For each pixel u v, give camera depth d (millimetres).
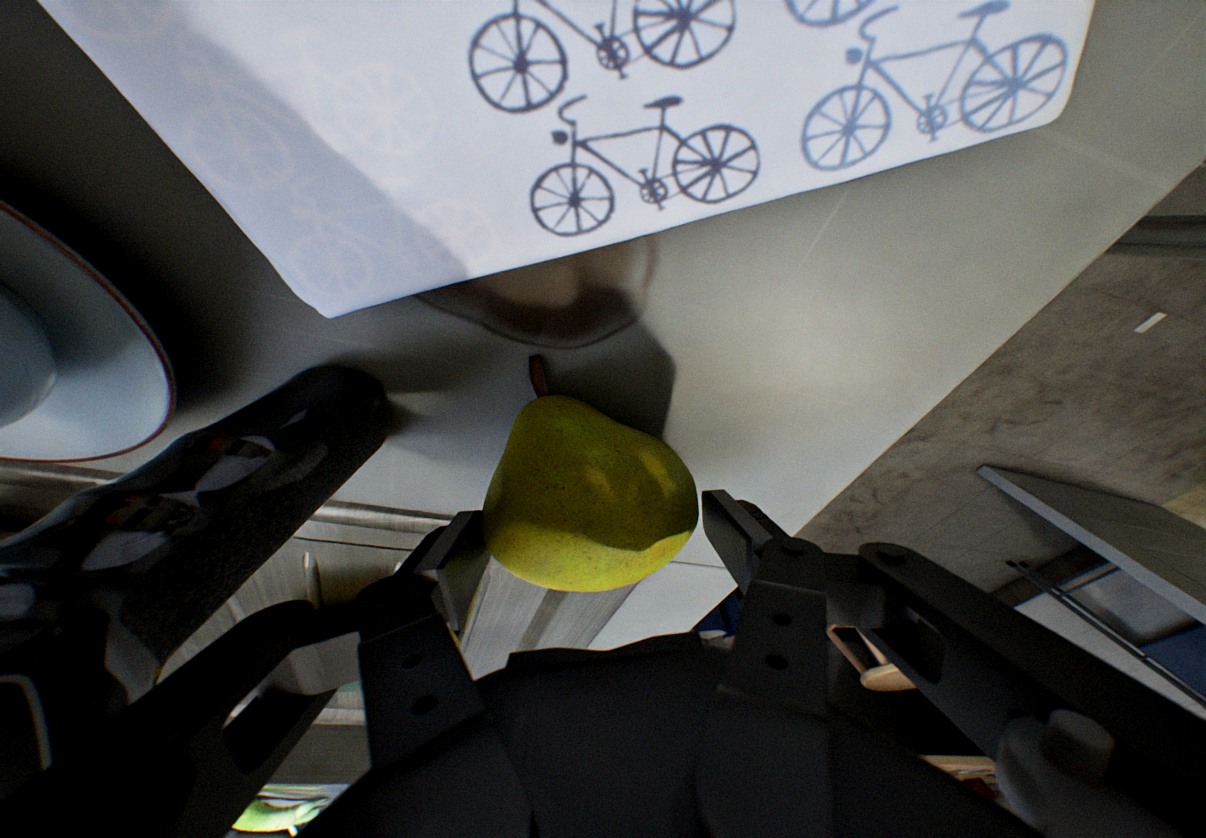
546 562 101
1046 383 1149
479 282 117
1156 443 1324
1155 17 87
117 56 73
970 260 119
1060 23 75
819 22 76
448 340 129
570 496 101
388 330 126
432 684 53
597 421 123
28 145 94
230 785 58
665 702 53
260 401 111
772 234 112
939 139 87
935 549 1690
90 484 160
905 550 85
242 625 73
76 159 96
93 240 107
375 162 86
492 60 77
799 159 87
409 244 95
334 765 559
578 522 98
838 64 79
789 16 75
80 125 92
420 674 54
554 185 89
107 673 61
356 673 77
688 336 132
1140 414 1239
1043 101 83
